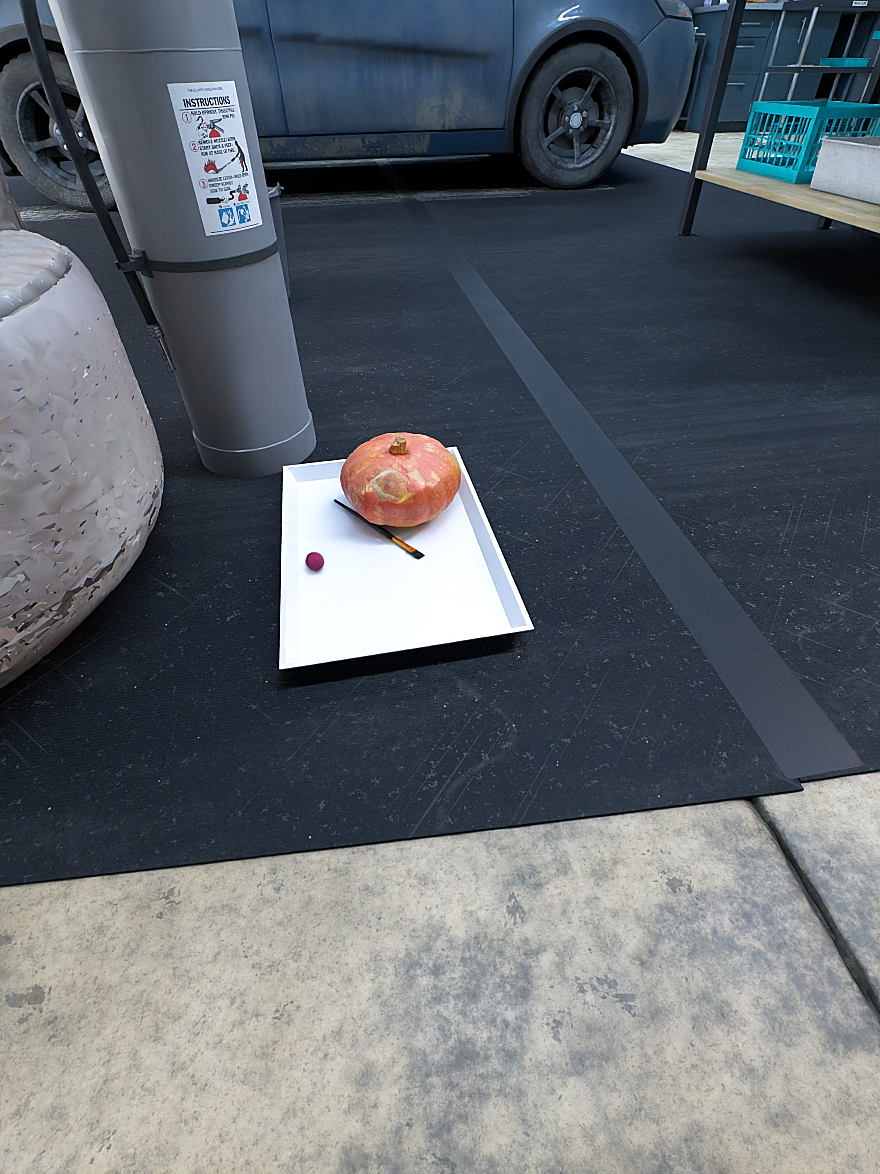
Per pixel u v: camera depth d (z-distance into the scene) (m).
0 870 0.505
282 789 0.560
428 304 1.661
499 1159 0.371
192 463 1.017
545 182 3.038
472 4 2.512
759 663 0.668
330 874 0.504
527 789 0.557
